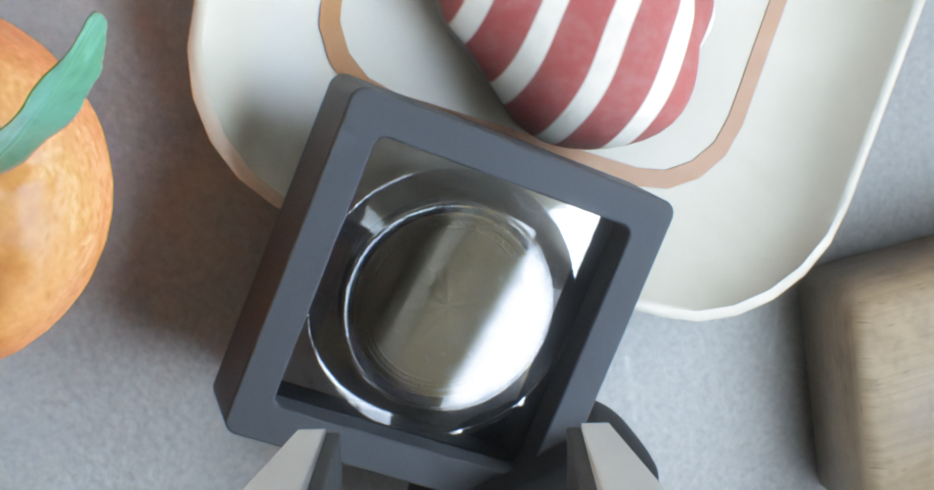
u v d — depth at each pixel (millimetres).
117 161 285
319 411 275
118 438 298
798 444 348
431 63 295
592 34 277
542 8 276
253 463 308
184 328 297
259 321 264
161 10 280
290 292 262
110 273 290
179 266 293
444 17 283
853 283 318
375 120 258
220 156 290
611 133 288
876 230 340
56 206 228
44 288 232
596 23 277
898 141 336
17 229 223
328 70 289
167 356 297
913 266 322
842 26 316
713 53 313
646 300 307
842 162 315
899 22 310
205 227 293
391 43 291
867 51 314
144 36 280
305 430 194
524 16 277
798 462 350
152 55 282
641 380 331
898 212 341
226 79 274
